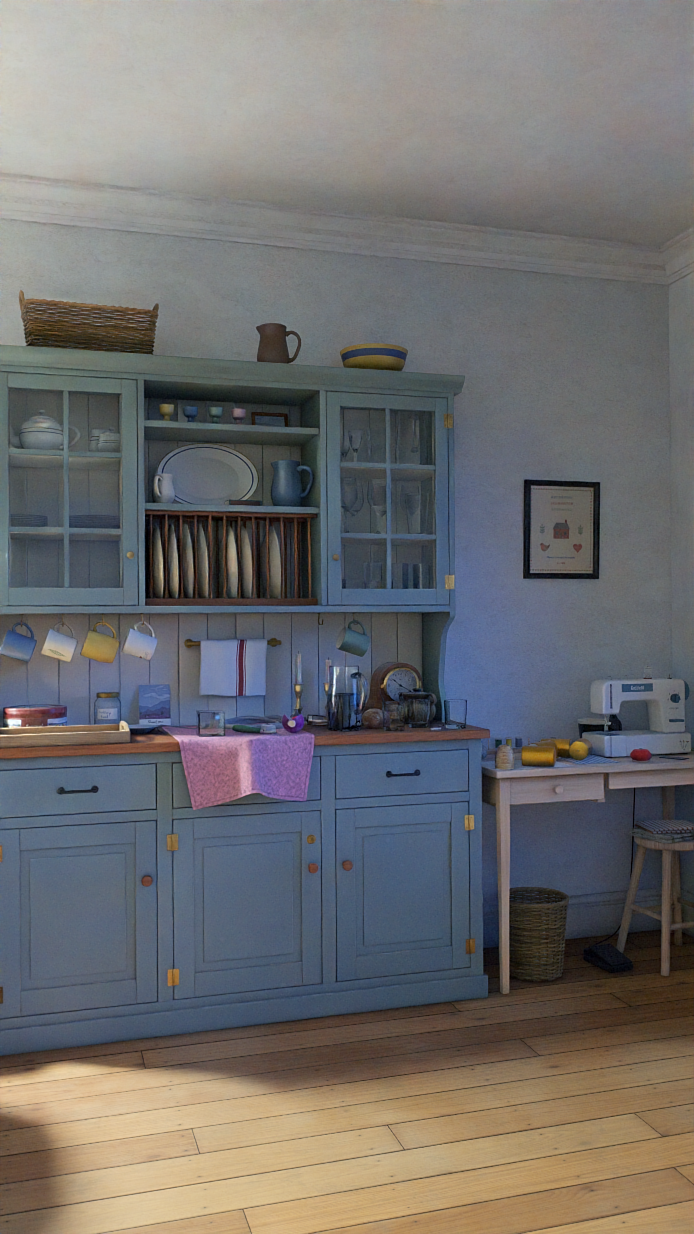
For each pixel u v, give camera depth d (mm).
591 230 3925
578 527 4091
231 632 3665
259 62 2737
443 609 3610
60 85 2846
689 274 4100
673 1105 2649
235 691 3601
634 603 4175
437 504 3607
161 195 3546
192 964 3157
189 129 3103
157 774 3133
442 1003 3374
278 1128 2544
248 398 3611
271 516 3485
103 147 3216
